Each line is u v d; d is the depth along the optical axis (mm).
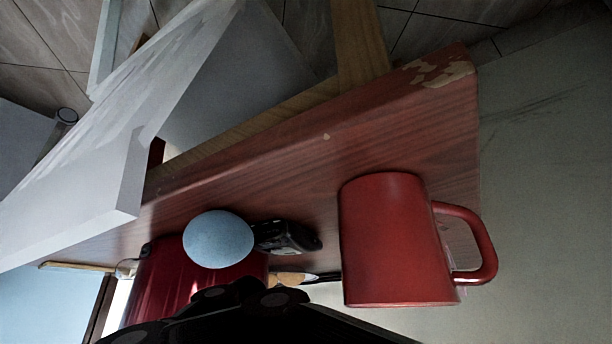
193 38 317
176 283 303
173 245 327
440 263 168
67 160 221
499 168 724
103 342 69
